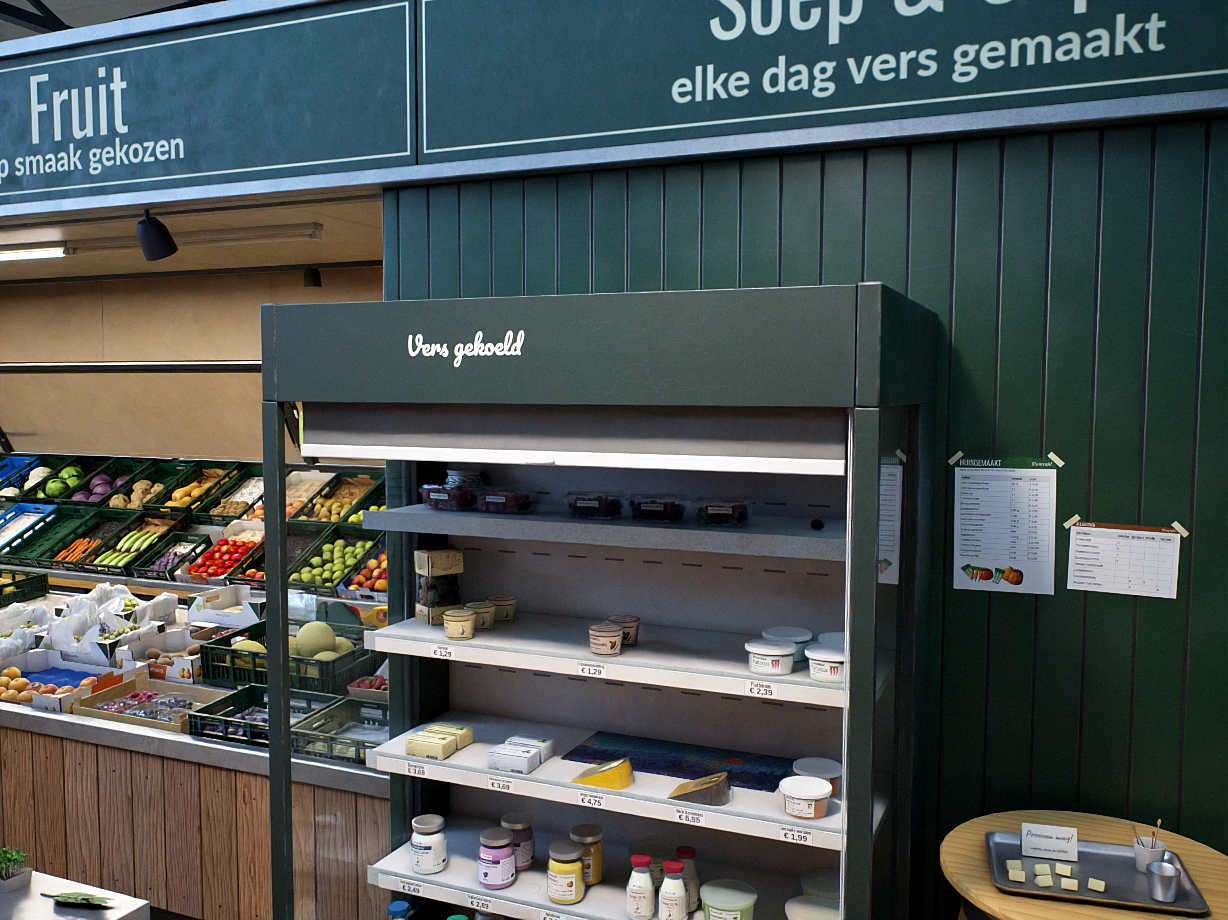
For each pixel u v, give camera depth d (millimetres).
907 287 2390
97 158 3269
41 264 6400
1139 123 2185
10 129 3411
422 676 2675
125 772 3490
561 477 2622
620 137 2582
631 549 2560
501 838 2383
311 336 2107
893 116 2326
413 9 2790
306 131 2951
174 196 3143
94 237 5232
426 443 2075
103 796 3538
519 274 2776
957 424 2365
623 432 1908
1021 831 2078
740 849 2499
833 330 1697
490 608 2473
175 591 6444
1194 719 2215
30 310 7694
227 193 3063
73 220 4275
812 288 1706
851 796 1734
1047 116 2194
